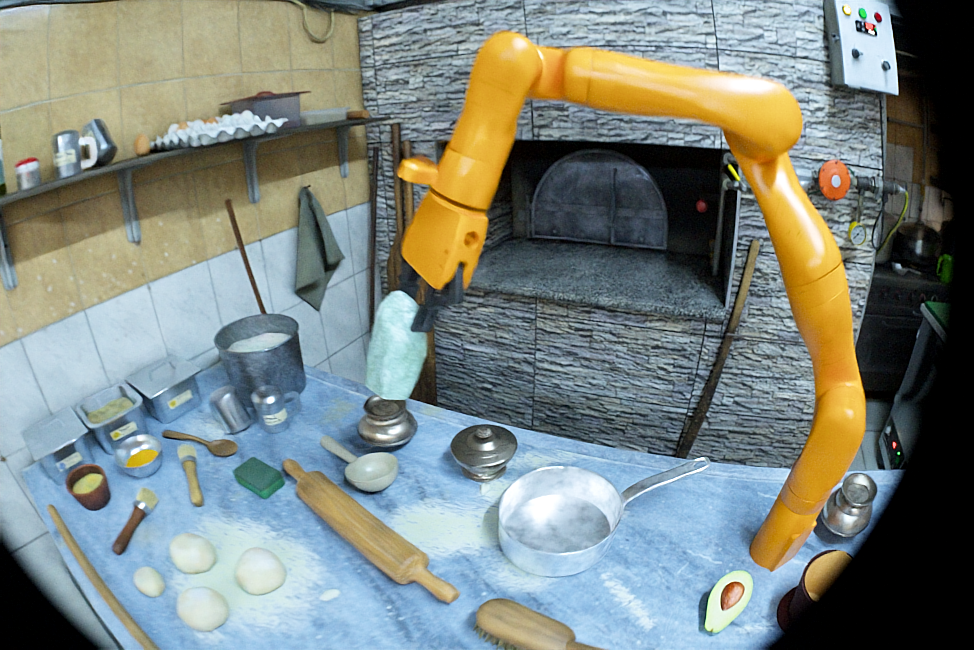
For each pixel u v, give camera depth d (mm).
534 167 2097
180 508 734
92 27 843
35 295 809
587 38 1307
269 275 1494
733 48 1076
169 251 1163
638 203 1880
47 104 784
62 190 861
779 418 1259
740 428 1350
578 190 2003
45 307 835
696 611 445
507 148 544
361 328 1934
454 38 1532
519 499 744
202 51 1162
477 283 1729
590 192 1975
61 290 876
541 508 737
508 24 1421
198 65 1160
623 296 1488
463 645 479
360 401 1127
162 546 626
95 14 839
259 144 1403
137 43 974
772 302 1208
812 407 1174
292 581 598
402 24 1615
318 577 612
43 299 830
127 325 1053
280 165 1489
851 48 757
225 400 964
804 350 1168
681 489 714
